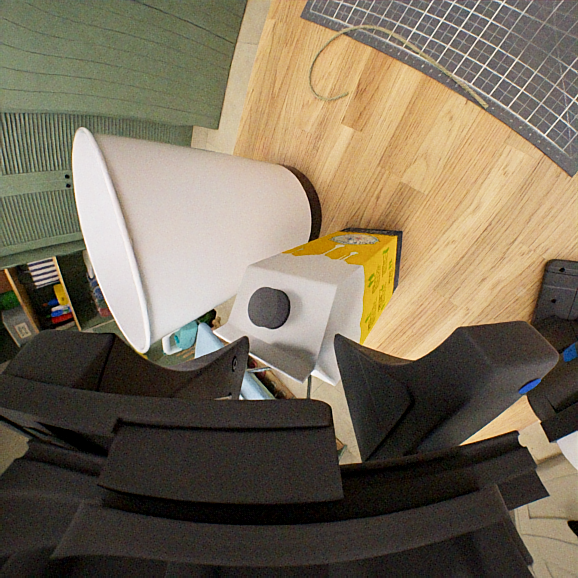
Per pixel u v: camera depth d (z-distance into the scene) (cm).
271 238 27.5
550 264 21.0
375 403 7.8
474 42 20.0
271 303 14.5
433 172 27.0
